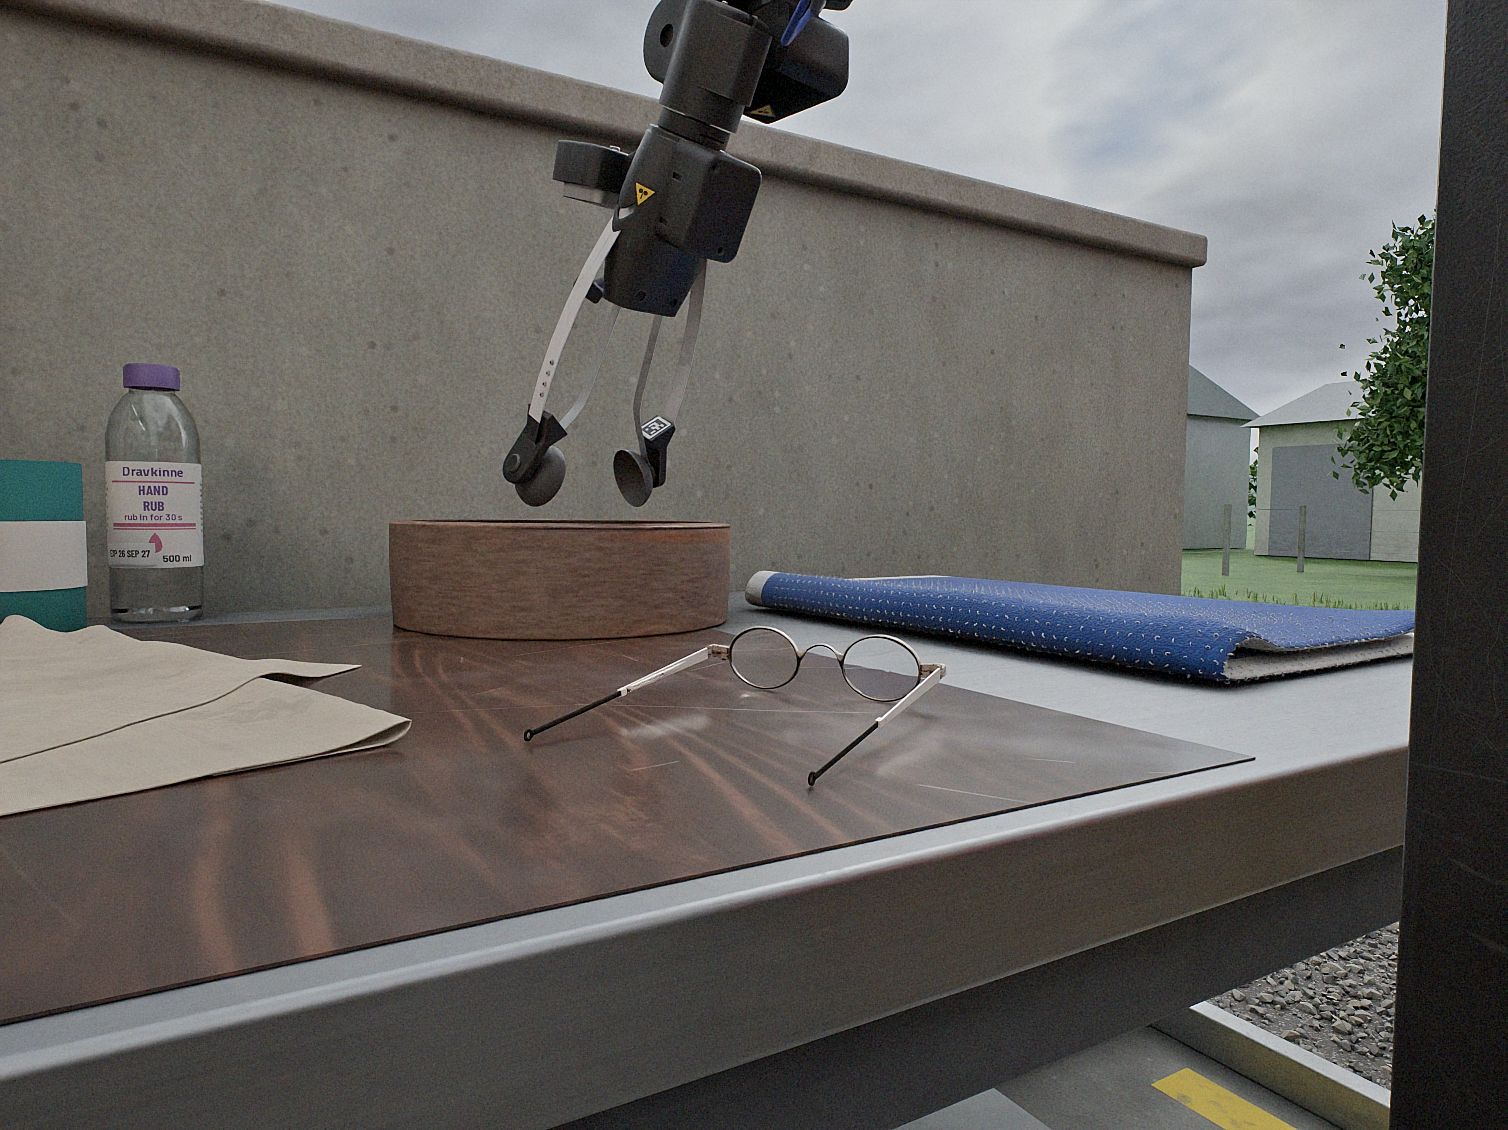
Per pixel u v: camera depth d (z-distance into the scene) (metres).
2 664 0.473
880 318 1.131
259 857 0.229
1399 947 0.135
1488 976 0.122
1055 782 0.299
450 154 0.871
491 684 0.456
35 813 0.260
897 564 1.165
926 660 0.548
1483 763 0.122
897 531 1.162
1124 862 0.278
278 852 0.232
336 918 0.196
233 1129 0.162
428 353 0.871
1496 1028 0.121
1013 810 0.273
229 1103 0.161
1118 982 0.317
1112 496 1.358
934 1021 0.276
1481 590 0.122
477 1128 0.183
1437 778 0.128
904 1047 0.270
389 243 0.849
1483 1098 0.123
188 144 0.768
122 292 0.751
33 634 0.528
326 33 0.796
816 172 1.051
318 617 0.731
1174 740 0.356
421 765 0.312
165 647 0.502
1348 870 0.388
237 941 0.185
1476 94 0.123
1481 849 0.123
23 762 0.307
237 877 0.217
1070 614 0.544
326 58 0.797
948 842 0.247
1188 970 0.337
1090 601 0.709
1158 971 0.328
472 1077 0.182
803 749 0.337
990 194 1.182
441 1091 0.179
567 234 0.931
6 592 0.545
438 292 0.873
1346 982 2.591
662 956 0.202
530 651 0.562
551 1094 0.191
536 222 0.915
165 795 0.277
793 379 1.074
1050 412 1.285
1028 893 0.258
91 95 0.734
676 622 0.648
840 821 0.260
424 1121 0.178
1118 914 0.278
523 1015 0.187
